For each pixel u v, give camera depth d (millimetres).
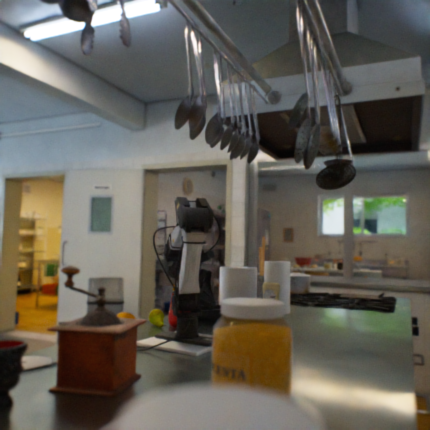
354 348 1272
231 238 4377
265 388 726
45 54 3567
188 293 1273
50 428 678
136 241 4746
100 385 835
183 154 4679
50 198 10988
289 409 270
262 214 8850
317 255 8772
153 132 4859
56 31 3160
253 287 1902
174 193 7169
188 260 1252
